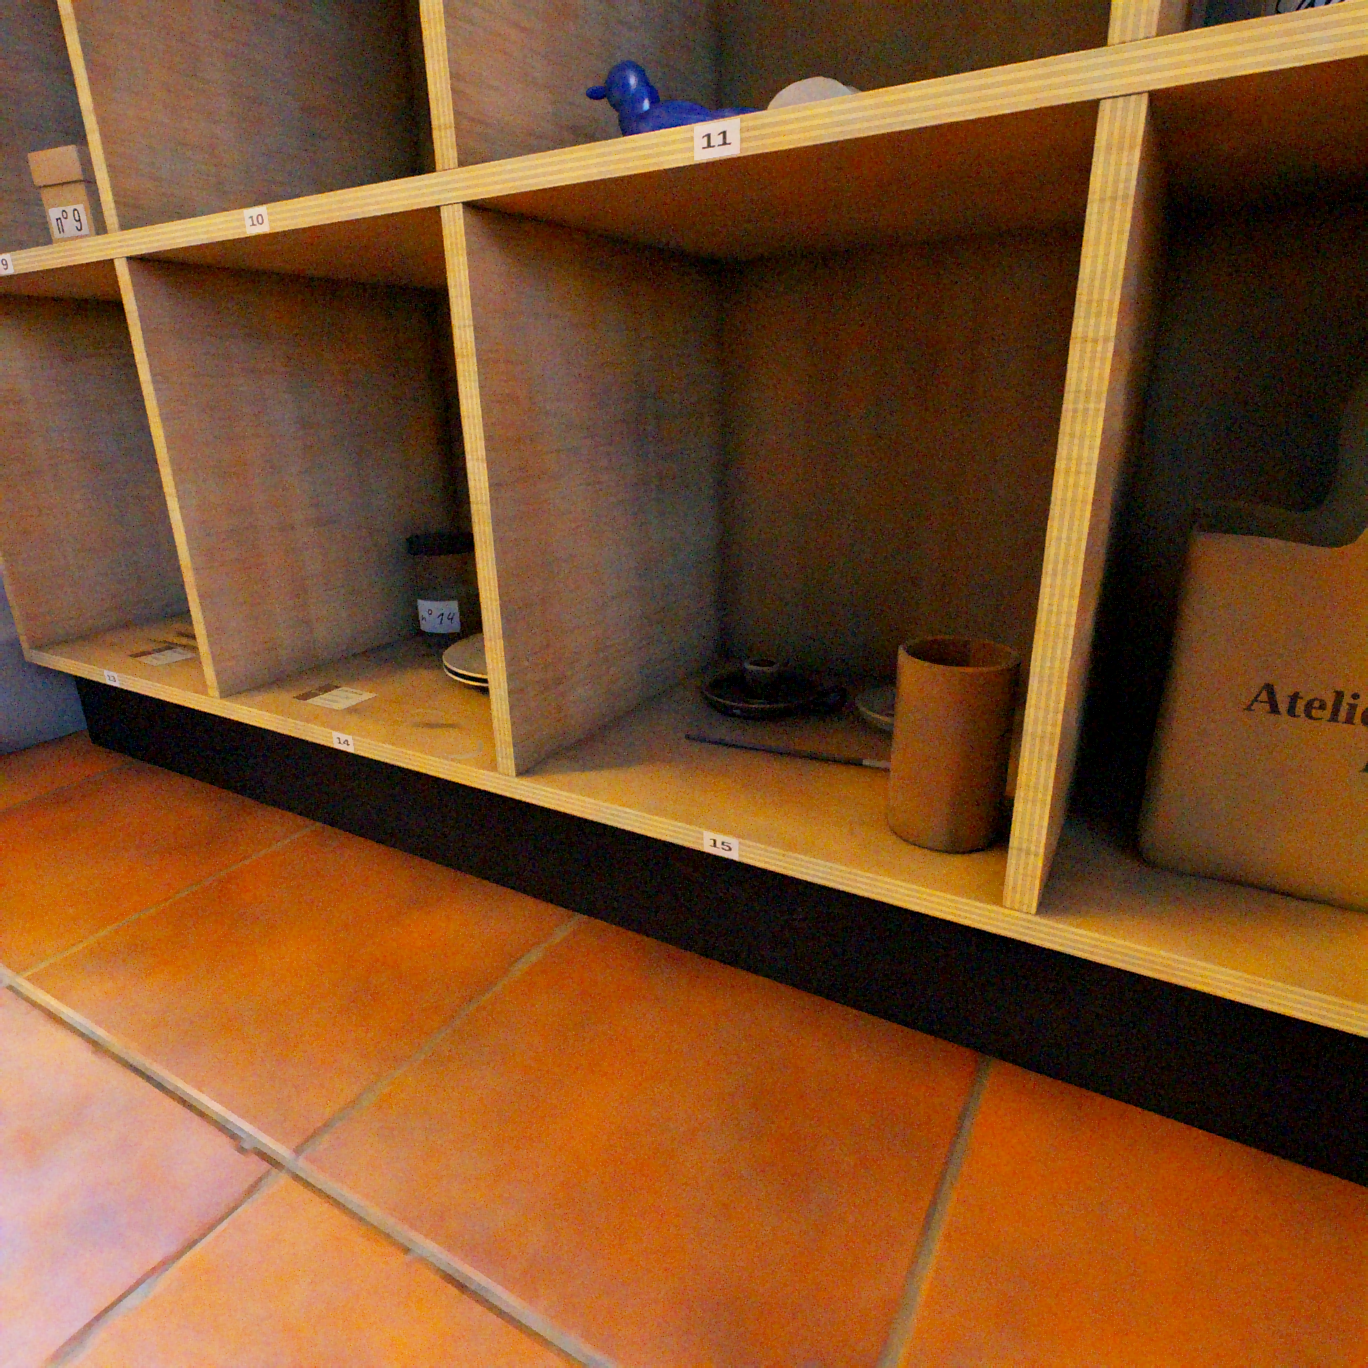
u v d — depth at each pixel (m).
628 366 0.687
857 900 0.566
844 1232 0.439
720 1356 0.384
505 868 0.739
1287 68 0.315
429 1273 0.423
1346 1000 0.398
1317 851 0.461
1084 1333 0.391
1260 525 0.541
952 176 0.472
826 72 0.700
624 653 0.746
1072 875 0.501
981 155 0.429
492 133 0.527
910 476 0.763
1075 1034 0.516
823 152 0.418
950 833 0.520
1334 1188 0.458
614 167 0.457
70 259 0.727
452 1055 0.561
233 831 0.853
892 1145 0.489
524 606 0.620
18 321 0.938
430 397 0.985
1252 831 0.474
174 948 0.674
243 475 0.804
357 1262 0.429
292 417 0.839
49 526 0.993
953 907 0.487
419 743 0.706
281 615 0.861
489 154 0.527
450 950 0.666
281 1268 0.427
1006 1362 0.380
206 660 0.809
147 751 1.006
